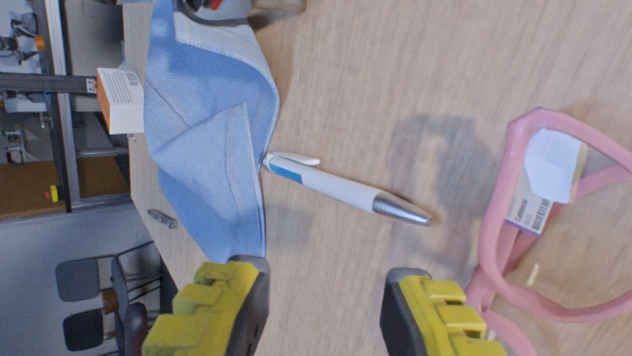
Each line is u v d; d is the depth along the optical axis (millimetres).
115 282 3111
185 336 79
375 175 187
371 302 201
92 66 2687
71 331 3386
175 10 211
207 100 340
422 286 103
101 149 2830
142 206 638
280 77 245
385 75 174
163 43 363
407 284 104
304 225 244
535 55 122
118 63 2774
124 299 3031
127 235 3422
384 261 189
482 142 140
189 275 466
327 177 202
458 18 142
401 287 104
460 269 154
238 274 102
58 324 3414
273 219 276
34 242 2983
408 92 164
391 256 185
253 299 95
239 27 233
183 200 438
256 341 102
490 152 138
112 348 3885
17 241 2908
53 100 1857
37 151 4148
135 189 668
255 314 97
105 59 2715
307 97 224
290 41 231
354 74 190
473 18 137
